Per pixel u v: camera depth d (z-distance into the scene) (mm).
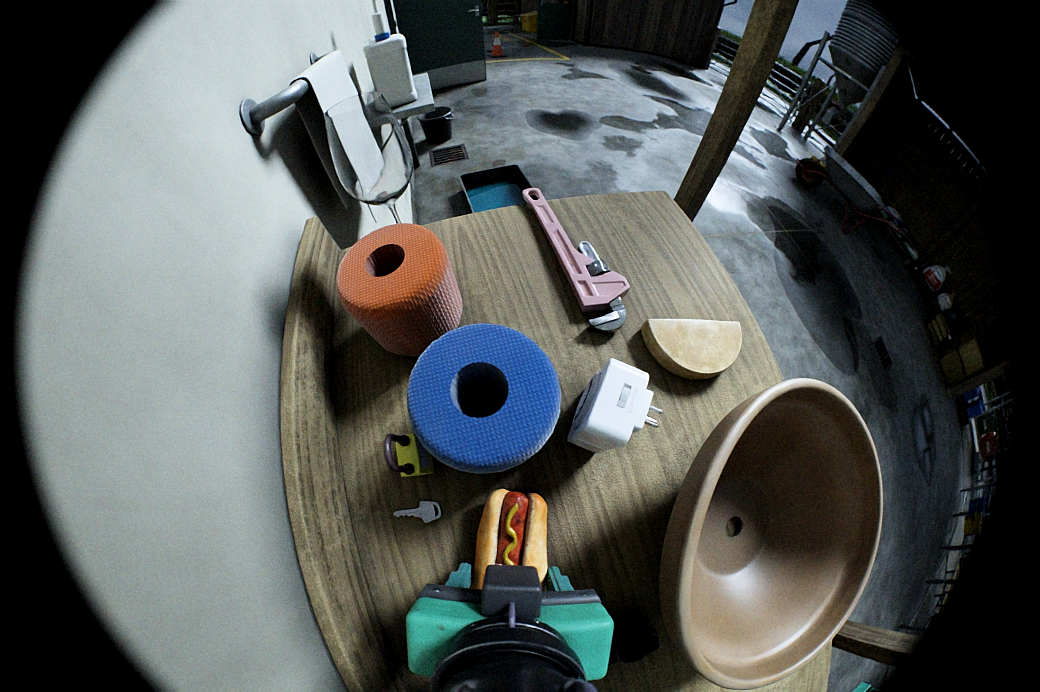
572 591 146
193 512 100
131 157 57
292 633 122
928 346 1256
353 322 345
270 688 63
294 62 260
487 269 373
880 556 629
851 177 1401
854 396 1125
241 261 211
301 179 340
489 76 2898
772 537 214
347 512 247
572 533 249
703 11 3038
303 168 345
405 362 322
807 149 2801
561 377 315
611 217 416
